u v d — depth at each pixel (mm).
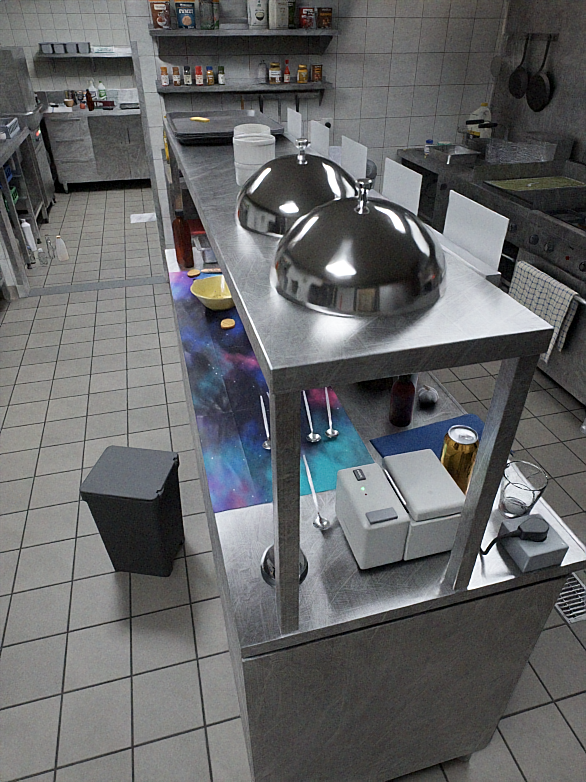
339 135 3905
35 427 2681
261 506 1048
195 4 3253
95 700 1600
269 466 1141
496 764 1463
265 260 783
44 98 6288
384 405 1326
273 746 1032
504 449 718
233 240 856
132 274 4317
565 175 3323
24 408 2813
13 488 2329
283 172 866
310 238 650
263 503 1055
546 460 2482
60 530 2137
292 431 600
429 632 941
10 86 4767
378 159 4080
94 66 6250
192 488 2330
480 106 4060
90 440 2598
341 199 690
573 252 2508
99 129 6026
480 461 747
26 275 4297
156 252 4733
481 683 1130
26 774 1442
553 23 3331
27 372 3103
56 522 2171
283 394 567
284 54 3526
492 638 1022
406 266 626
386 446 1190
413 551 924
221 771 1448
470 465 993
